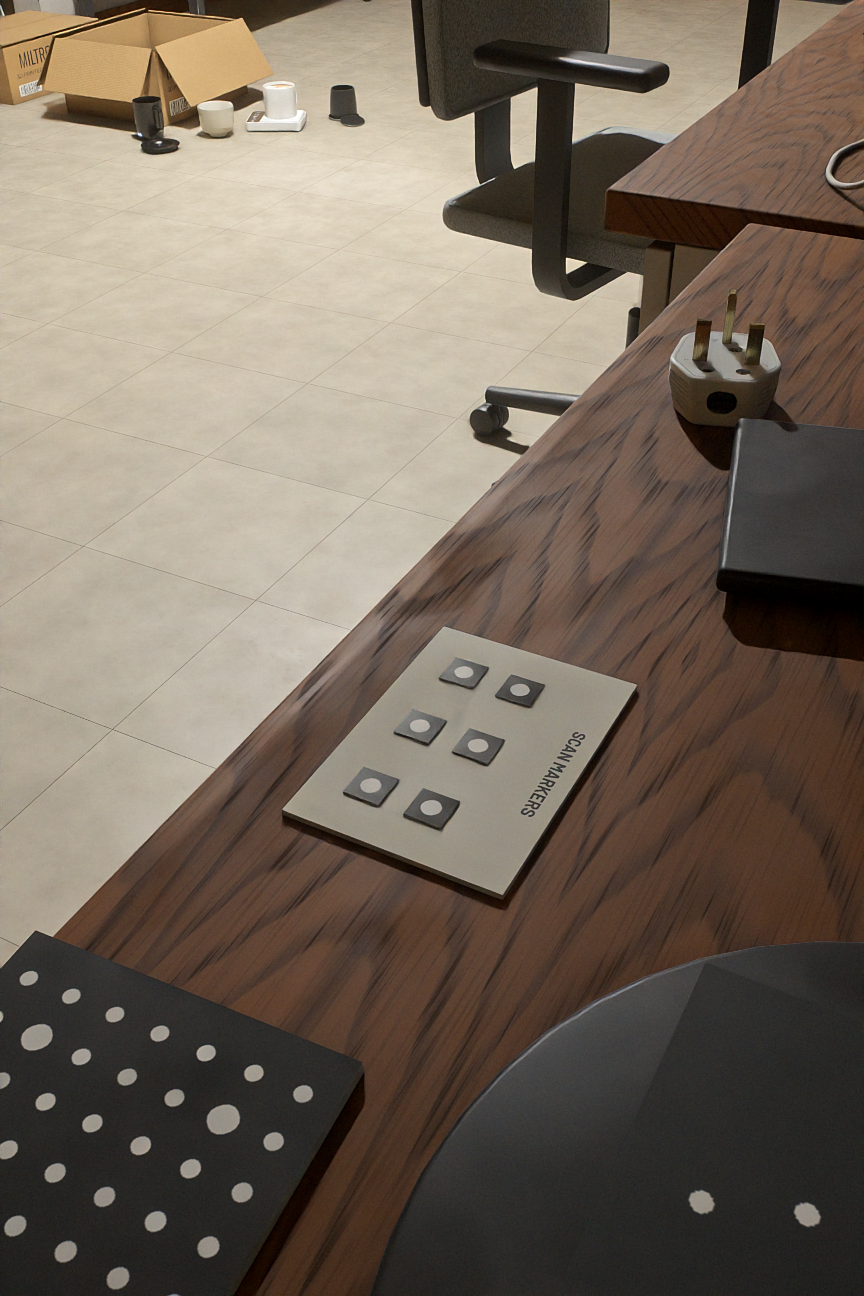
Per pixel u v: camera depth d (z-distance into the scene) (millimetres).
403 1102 290
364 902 338
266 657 1643
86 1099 287
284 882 344
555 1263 217
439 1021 308
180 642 1672
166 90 3615
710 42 4413
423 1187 228
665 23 4669
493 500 504
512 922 332
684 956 322
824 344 618
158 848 355
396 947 326
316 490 1984
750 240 734
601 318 2506
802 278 687
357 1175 276
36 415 2203
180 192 3173
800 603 445
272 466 2047
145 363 2368
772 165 848
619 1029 254
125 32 3899
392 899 339
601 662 420
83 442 2122
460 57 1610
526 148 3433
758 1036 252
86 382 2306
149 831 1395
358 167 3318
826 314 647
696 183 819
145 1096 288
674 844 353
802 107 962
